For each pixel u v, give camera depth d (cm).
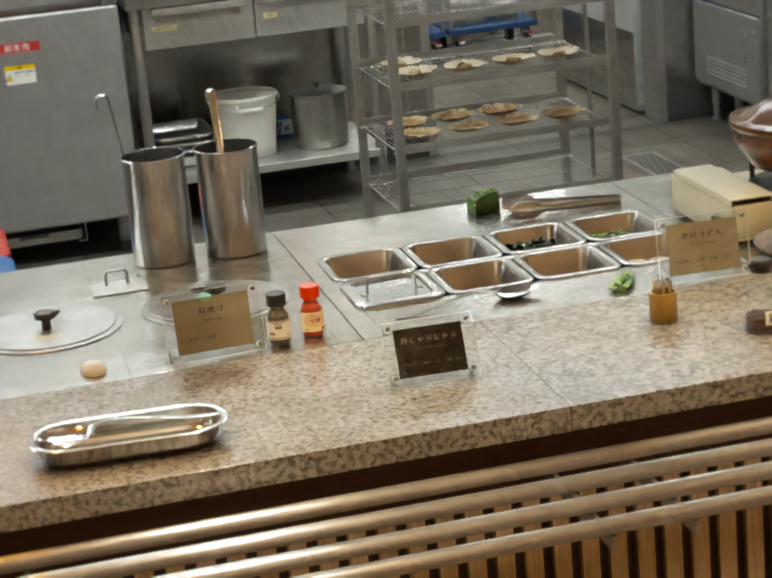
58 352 332.6
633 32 817.5
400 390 300.6
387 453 282.6
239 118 709.5
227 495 281.7
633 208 389.4
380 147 717.4
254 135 712.6
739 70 760.2
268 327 325.1
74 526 277.0
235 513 282.8
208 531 273.8
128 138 667.1
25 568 268.4
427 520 293.2
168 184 372.5
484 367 307.3
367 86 772.4
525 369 304.9
